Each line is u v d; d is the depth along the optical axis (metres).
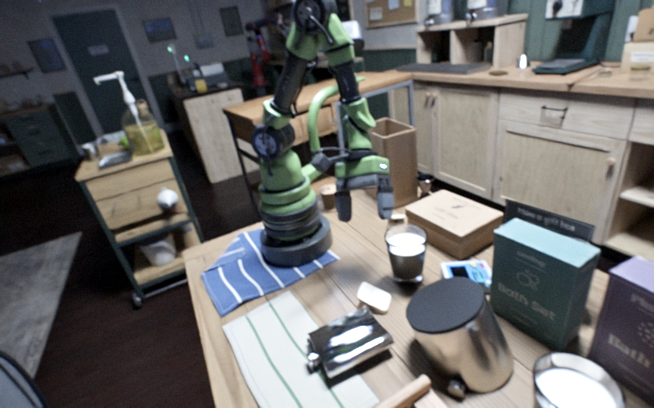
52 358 1.822
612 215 1.710
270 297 0.719
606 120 1.580
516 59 2.304
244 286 0.759
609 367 0.468
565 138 1.770
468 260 0.727
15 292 2.430
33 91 5.404
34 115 5.037
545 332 0.521
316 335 0.573
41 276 2.569
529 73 1.970
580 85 1.600
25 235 3.290
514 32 2.216
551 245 0.485
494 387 0.475
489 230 0.744
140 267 2.197
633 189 1.684
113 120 6.109
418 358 0.541
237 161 3.802
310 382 0.529
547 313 0.505
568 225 0.584
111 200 1.814
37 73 5.352
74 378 1.682
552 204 1.964
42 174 5.195
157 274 2.089
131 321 1.983
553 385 0.391
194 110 3.429
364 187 0.639
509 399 0.465
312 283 0.738
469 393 0.481
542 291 0.499
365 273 0.741
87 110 5.788
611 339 0.453
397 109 2.953
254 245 0.905
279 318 0.658
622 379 0.456
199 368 1.621
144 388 1.570
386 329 0.600
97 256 2.716
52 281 2.484
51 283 2.462
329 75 4.670
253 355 0.590
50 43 5.300
